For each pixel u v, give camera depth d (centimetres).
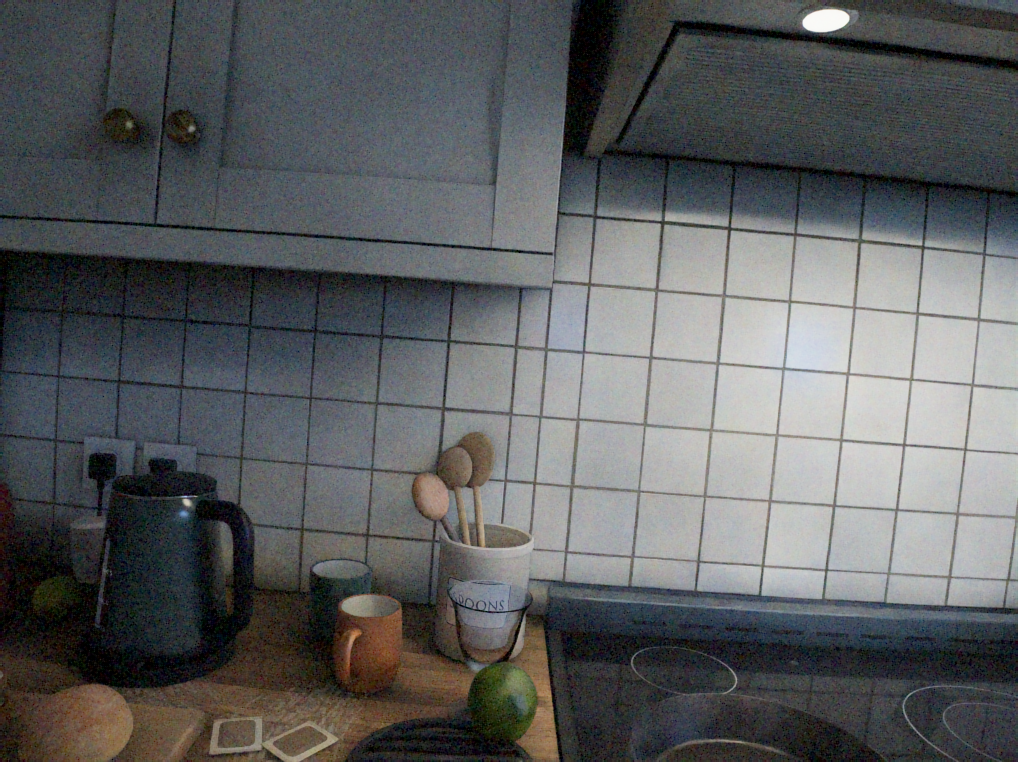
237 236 67.2
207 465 99.4
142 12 66.3
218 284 98.3
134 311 98.7
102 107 67.5
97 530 91.1
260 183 66.9
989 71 58.3
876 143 80.4
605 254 97.6
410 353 98.5
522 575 84.5
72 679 69.3
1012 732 71.6
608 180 97.2
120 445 98.5
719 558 99.3
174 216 67.1
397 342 98.4
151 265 98.4
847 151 84.7
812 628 94.5
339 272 67.5
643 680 80.7
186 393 99.1
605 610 94.7
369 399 98.9
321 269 67.3
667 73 66.9
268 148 67.6
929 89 63.7
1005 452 98.4
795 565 99.2
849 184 96.8
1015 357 97.6
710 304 97.8
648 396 98.6
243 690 71.4
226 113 67.4
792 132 80.1
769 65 62.6
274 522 99.7
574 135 98.0
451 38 66.9
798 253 97.3
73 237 67.3
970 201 96.7
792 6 53.4
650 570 99.5
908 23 53.7
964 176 89.1
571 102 97.8
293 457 99.3
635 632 94.8
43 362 99.1
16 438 99.7
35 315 98.8
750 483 98.8
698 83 68.6
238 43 67.2
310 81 67.2
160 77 66.6
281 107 67.4
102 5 67.1
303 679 75.1
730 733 67.6
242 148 67.6
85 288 98.6
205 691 70.3
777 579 99.3
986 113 67.5
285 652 81.3
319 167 67.6
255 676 74.7
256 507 99.6
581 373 98.6
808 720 65.7
